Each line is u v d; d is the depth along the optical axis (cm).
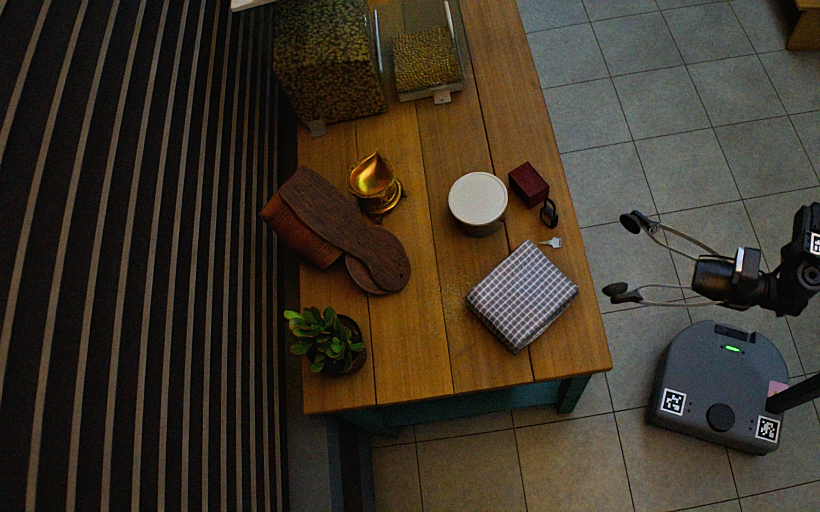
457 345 111.3
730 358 146.8
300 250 113.2
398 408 156.0
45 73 70.8
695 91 201.1
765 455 148.7
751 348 146.7
